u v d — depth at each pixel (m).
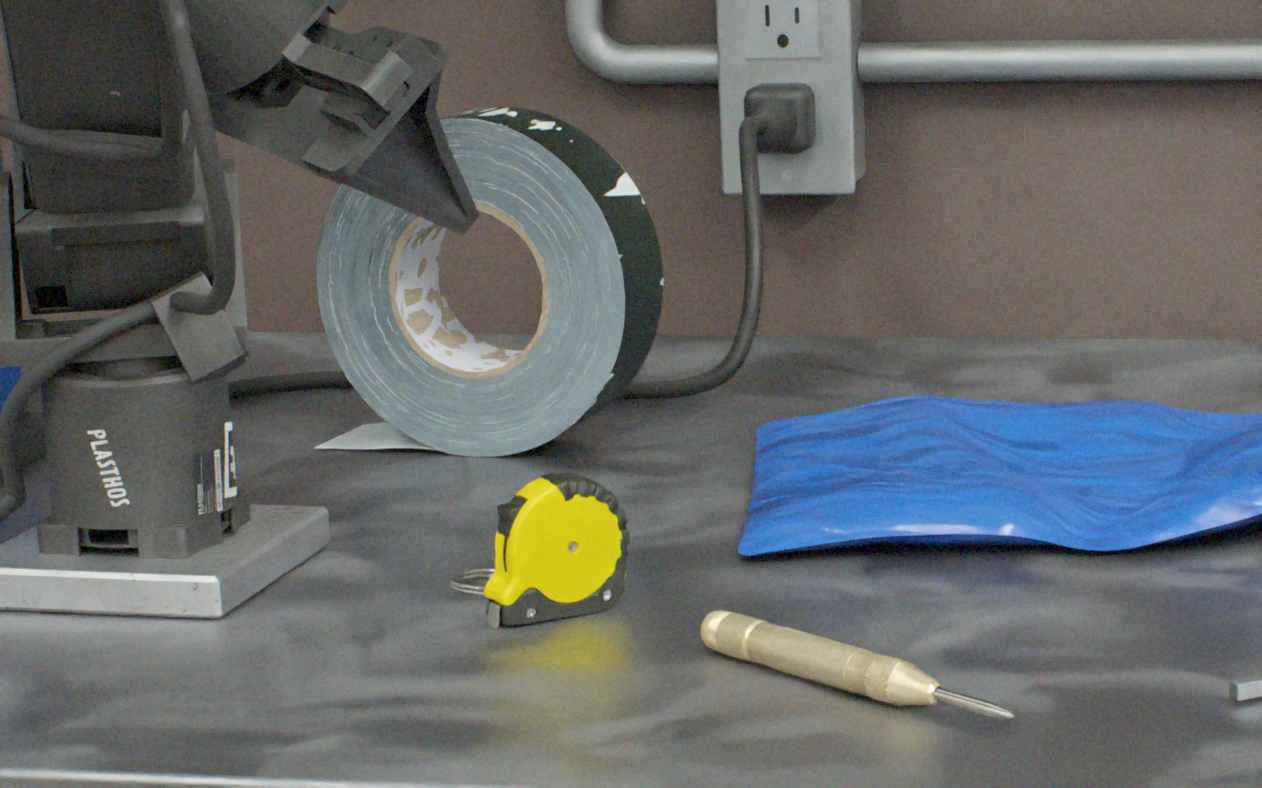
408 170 1.160
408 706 0.908
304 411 1.307
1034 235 1.442
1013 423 1.200
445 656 0.956
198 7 1.115
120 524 1.021
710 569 1.045
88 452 1.017
